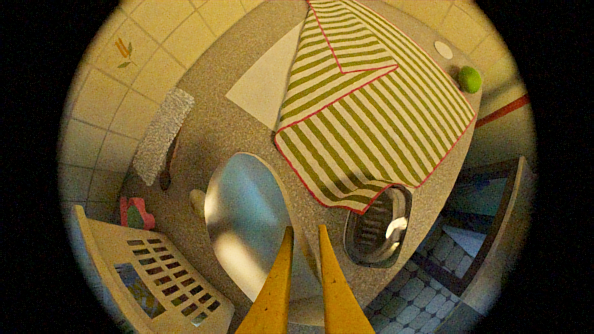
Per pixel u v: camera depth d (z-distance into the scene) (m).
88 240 0.100
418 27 0.292
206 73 0.340
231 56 0.337
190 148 0.318
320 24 0.315
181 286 0.208
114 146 0.275
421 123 0.266
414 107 0.271
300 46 0.304
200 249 0.290
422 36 0.288
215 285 0.277
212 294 0.248
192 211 0.301
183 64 0.331
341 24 0.310
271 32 0.333
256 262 0.123
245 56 0.331
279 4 0.348
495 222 0.217
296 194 0.281
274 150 0.294
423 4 0.239
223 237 0.116
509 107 0.211
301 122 0.293
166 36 0.239
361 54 0.294
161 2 0.169
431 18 0.259
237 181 0.115
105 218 0.313
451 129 0.255
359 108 0.283
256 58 0.326
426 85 0.272
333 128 0.285
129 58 0.199
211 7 0.268
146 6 0.150
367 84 0.286
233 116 0.313
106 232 0.151
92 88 0.156
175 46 0.276
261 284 0.122
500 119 0.292
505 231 0.178
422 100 0.270
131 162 0.346
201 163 0.310
